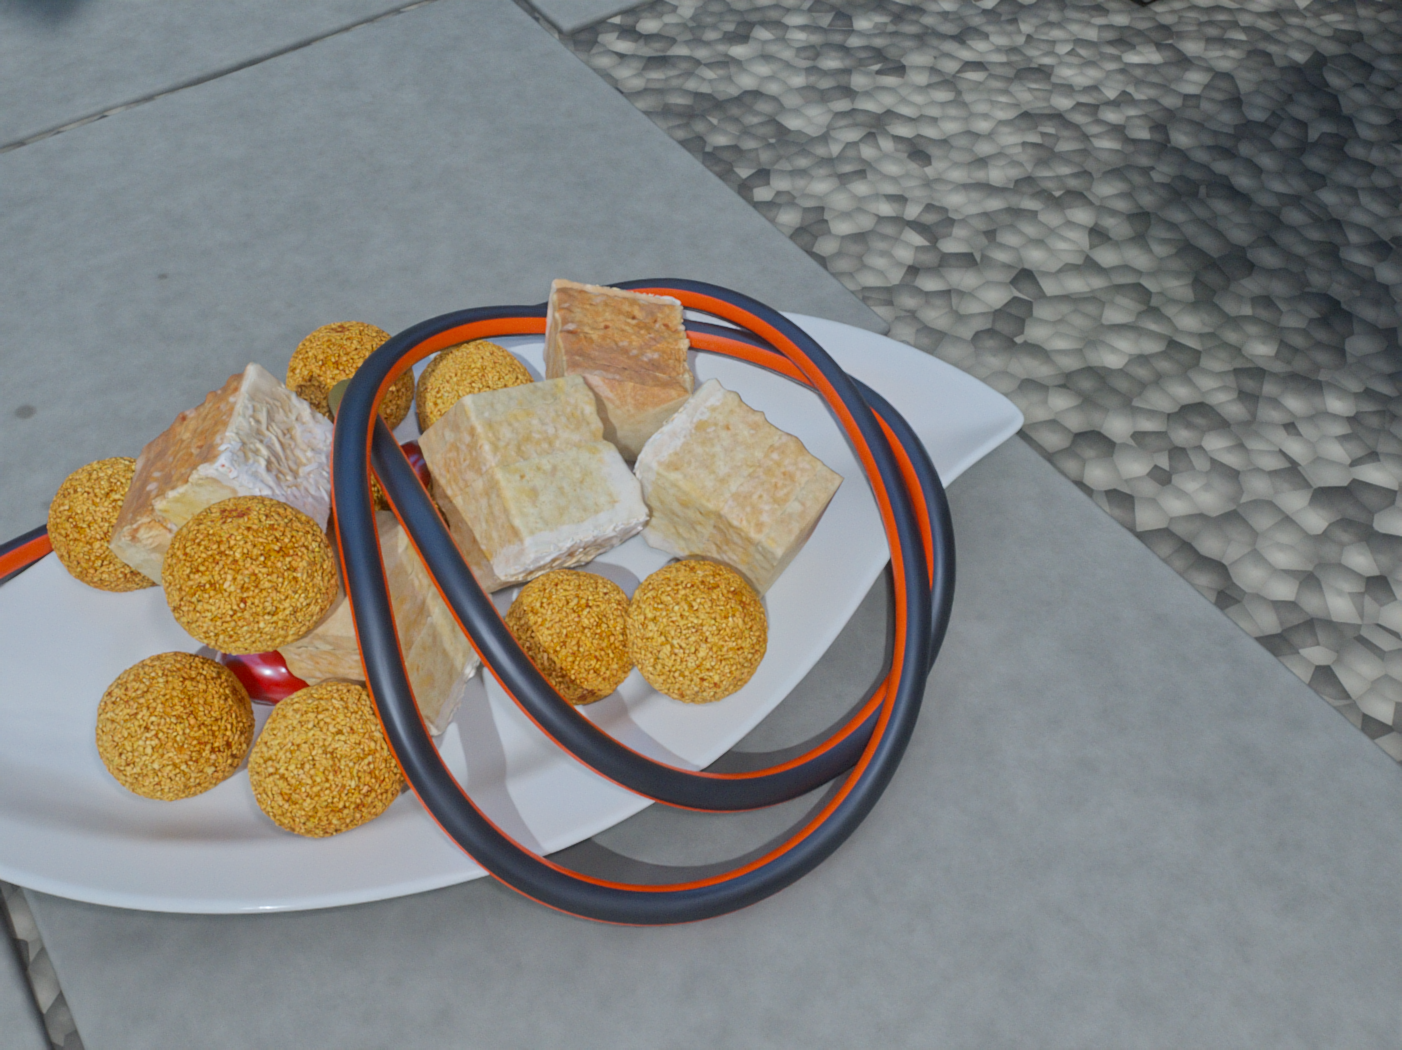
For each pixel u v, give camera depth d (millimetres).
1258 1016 399
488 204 649
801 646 448
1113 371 579
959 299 613
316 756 376
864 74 730
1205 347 591
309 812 379
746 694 439
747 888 411
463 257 623
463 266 619
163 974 405
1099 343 591
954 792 446
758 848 433
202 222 639
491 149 678
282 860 398
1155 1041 394
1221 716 465
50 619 454
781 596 467
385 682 376
